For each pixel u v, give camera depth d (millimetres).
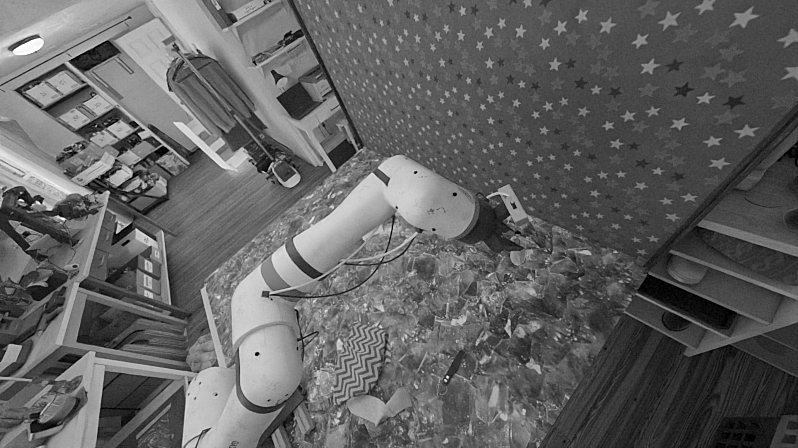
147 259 2896
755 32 346
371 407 752
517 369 691
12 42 2357
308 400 828
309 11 1057
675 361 1135
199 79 2688
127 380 1785
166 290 2491
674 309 1014
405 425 700
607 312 700
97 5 2714
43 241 2057
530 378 670
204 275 2728
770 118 389
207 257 2918
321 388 837
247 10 2059
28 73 3541
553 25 505
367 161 1577
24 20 1563
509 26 563
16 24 1552
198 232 3349
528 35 549
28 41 2452
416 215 404
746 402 996
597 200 713
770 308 793
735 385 1032
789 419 753
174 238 3478
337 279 1092
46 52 3449
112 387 1734
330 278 1109
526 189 884
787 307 752
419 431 681
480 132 851
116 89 4497
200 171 4746
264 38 2389
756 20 339
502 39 593
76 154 3628
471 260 934
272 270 511
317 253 512
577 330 699
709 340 1020
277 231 1451
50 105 4099
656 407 1072
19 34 2263
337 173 1611
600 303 718
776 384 997
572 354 671
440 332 818
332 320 979
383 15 794
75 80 3836
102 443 1764
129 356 1645
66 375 1340
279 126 3157
